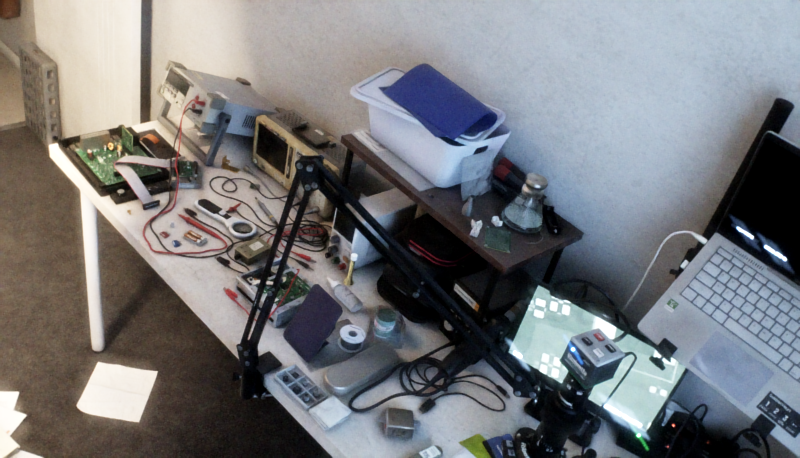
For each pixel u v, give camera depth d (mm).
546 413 1124
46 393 2084
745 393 1097
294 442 2139
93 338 2205
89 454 1958
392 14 1701
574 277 1571
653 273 1431
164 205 1716
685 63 1254
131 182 1718
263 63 2114
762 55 1159
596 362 1022
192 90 1849
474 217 1413
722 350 1132
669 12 1245
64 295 2410
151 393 2168
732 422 1406
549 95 1471
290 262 1645
